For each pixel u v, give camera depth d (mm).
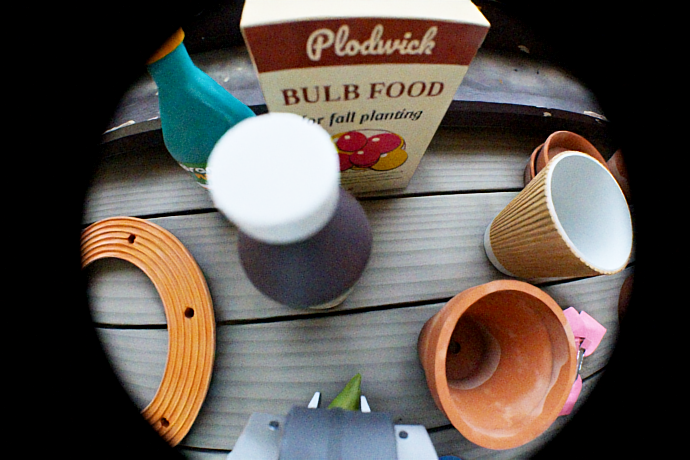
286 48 108
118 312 215
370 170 231
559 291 256
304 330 227
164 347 211
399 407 213
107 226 218
